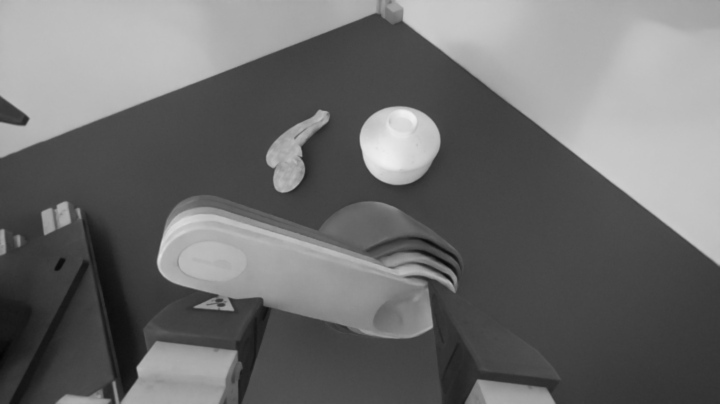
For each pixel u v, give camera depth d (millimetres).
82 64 427
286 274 104
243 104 504
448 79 529
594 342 319
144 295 349
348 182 424
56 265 322
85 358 285
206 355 81
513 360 93
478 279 353
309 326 330
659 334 322
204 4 456
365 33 601
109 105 485
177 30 461
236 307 96
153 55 468
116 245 381
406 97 508
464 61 535
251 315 94
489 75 504
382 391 299
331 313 126
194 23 467
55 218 372
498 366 90
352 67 549
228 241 87
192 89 525
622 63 340
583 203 402
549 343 319
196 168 439
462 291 347
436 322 128
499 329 111
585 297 342
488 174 428
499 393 86
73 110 462
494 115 485
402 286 136
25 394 271
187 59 499
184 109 500
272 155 393
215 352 82
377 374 307
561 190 413
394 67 547
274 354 317
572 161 437
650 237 377
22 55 386
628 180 398
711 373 303
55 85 428
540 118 463
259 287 102
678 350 314
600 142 404
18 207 410
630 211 395
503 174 427
